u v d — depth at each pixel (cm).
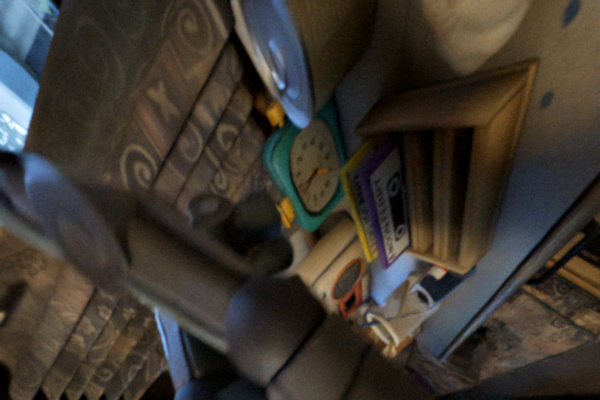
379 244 22.0
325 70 14.5
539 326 58.2
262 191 7.7
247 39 19.2
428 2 8.9
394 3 13.1
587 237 21.7
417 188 17.9
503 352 77.9
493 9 8.5
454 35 9.5
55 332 27.7
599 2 8.5
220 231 7.2
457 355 85.4
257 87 28.6
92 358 34.8
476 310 27.1
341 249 34.7
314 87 14.8
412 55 14.2
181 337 5.6
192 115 23.1
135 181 22.2
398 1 12.9
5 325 29.1
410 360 183.9
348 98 20.1
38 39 138.7
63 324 27.5
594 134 10.8
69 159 22.5
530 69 10.6
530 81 10.9
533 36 10.2
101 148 23.0
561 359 113.1
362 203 21.0
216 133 26.3
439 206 17.5
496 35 9.3
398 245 23.1
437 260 22.0
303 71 14.4
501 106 11.1
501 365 85.4
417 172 16.9
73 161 22.8
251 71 27.3
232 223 7.4
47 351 28.7
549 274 27.1
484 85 11.8
